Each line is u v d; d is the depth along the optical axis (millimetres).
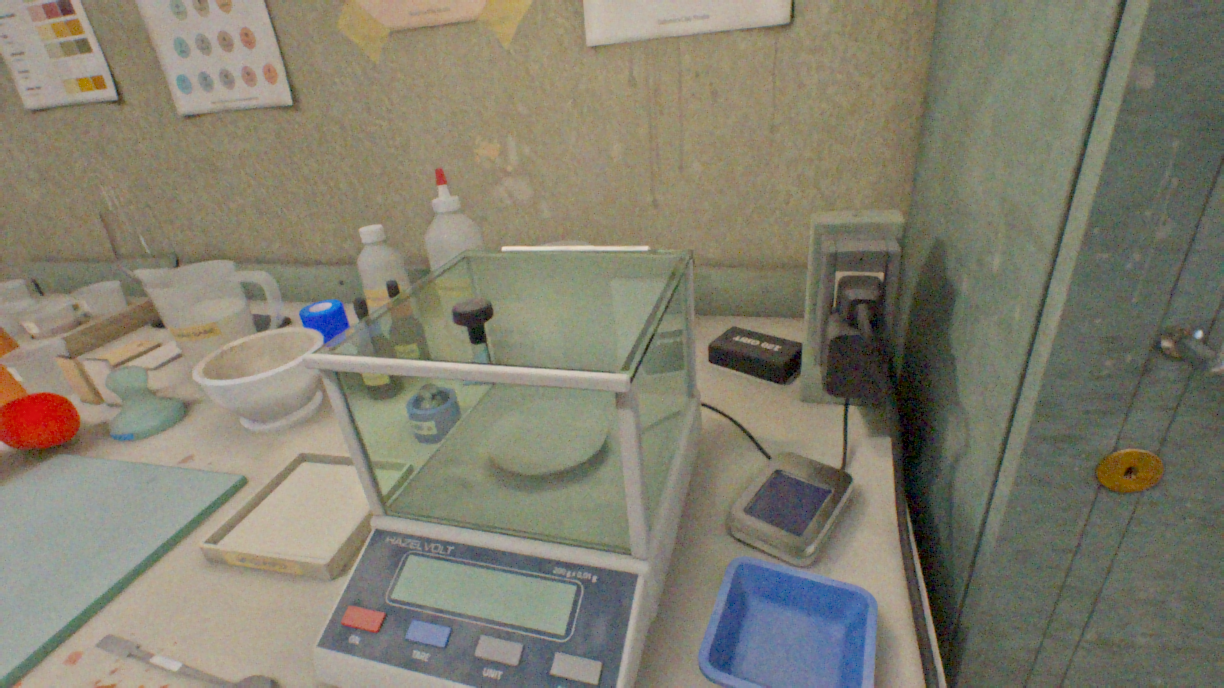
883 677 316
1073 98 266
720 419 541
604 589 322
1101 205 248
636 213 727
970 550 376
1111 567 325
